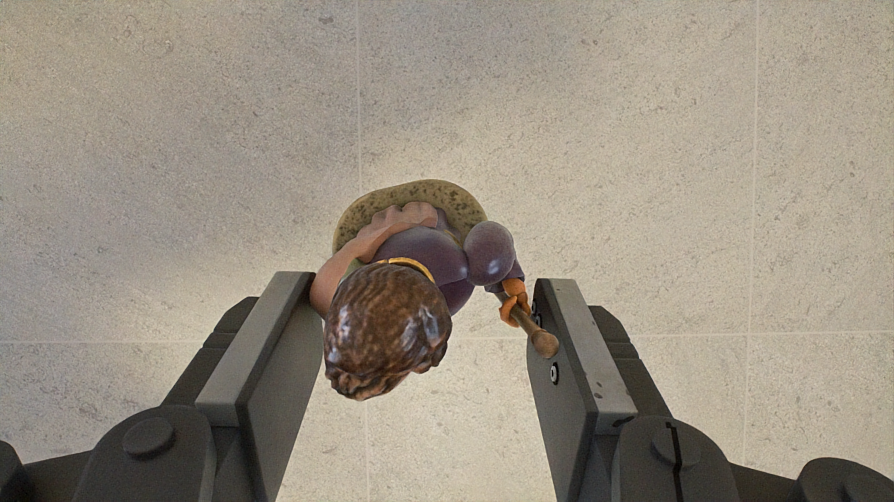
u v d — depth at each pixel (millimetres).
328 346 59
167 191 358
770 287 365
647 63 353
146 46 350
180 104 353
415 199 173
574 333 76
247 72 352
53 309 364
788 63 353
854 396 371
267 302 81
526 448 373
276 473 73
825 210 361
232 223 360
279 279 88
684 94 354
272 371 70
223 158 356
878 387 371
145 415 57
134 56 351
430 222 110
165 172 357
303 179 358
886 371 370
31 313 364
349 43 351
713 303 365
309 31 350
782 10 350
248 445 64
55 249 361
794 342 368
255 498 69
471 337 367
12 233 360
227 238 360
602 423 62
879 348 369
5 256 361
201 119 354
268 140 355
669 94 354
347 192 358
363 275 64
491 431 372
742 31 351
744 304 366
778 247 363
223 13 349
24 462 372
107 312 364
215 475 56
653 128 356
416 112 355
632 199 360
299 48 351
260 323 76
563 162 358
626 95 354
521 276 100
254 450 64
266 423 68
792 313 366
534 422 371
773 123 356
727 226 361
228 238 360
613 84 354
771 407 371
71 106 353
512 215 360
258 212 359
